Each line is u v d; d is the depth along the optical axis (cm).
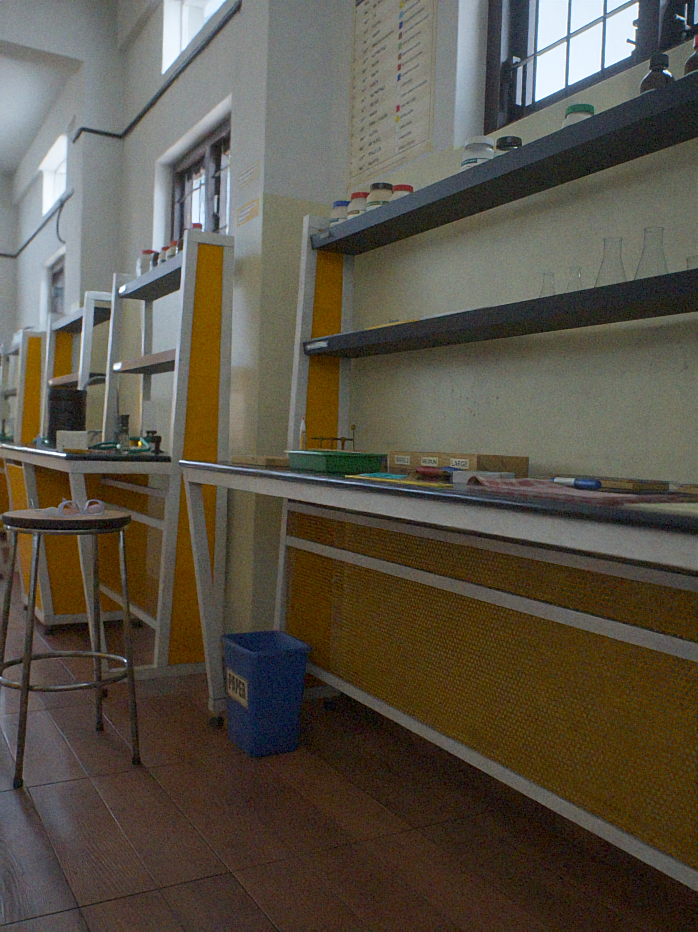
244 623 294.7
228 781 218.4
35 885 165.3
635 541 104.6
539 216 203.6
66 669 316.4
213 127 423.4
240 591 298.2
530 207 206.5
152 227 482.5
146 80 497.0
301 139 291.5
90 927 151.9
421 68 248.1
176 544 294.3
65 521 214.0
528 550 169.5
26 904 158.6
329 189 297.0
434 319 205.2
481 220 222.9
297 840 187.6
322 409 272.7
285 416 293.2
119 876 169.7
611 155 172.8
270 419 290.5
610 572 150.8
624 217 180.7
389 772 228.0
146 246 492.5
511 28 234.4
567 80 213.0
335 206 262.3
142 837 186.4
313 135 293.6
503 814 204.3
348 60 286.4
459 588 189.0
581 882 173.5
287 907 160.6
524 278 208.0
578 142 167.0
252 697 233.0
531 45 232.1
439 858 181.5
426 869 176.6
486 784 217.6
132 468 284.8
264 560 291.8
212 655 257.3
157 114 477.0
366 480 159.1
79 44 525.6
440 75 239.9
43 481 364.4
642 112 153.0
